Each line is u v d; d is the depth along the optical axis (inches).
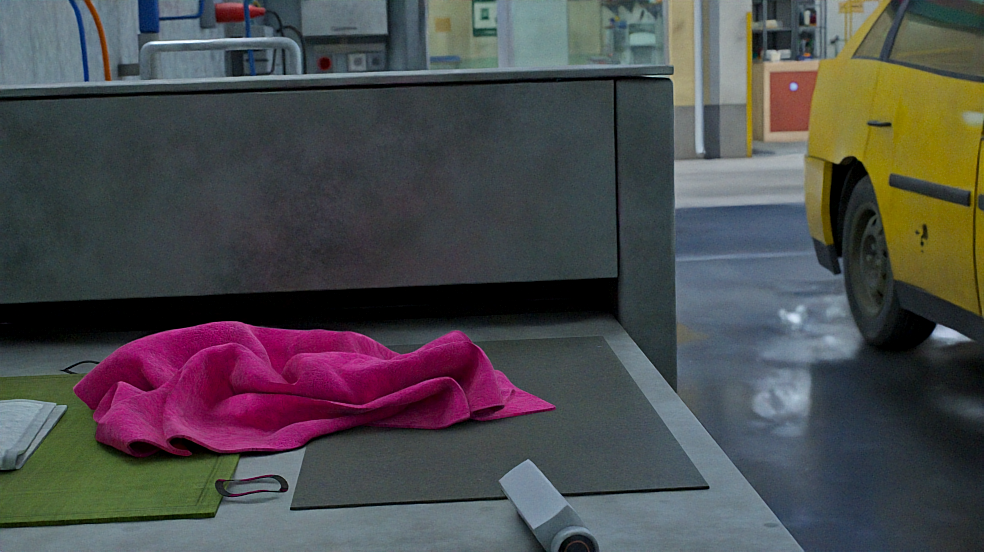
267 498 27.95
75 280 44.04
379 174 44.11
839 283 245.30
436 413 33.07
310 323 46.81
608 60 666.70
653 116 44.36
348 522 26.32
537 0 795.70
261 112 43.58
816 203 209.10
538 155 44.33
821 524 121.28
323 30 261.30
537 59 800.90
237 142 43.68
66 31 111.30
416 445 31.21
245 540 25.51
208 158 43.70
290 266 44.39
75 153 43.43
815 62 624.60
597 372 37.82
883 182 177.66
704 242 304.05
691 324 212.75
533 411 33.65
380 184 44.16
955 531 118.41
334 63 268.80
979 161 148.01
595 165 44.49
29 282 43.96
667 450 30.15
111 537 25.92
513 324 45.42
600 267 45.01
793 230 319.29
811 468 137.58
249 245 44.21
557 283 47.98
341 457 30.45
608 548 24.46
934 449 142.61
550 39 799.43
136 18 140.41
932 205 161.34
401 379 33.00
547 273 44.94
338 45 267.23
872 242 193.36
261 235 44.18
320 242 44.33
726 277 256.02
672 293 45.32
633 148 44.48
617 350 40.87
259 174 43.88
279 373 36.48
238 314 48.46
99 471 29.88
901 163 171.66
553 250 44.83
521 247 44.75
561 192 44.56
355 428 32.84
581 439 31.24
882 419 154.79
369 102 43.74
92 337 45.63
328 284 44.56
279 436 31.59
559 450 30.43
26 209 43.60
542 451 30.39
